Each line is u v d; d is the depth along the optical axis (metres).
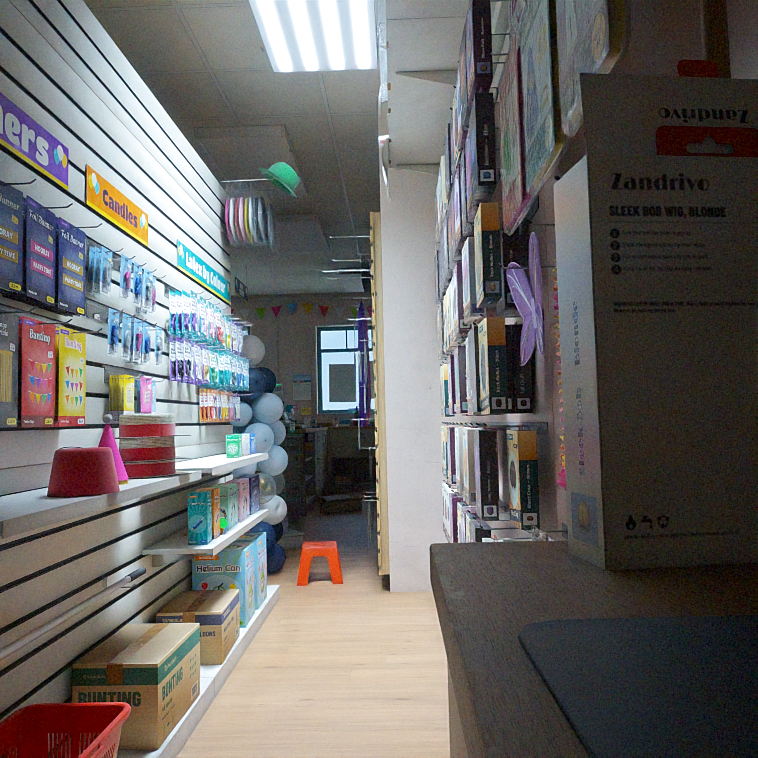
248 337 4.537
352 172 5.494
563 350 0.466
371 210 6.499
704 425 0.420
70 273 1.947
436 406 4.093
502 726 0.206
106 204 2.362
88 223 2.232
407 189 4.181
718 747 0.183
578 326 0.440
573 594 0.355
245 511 3.378
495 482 2.000
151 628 2.328
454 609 0.333
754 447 0.423
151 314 2.676
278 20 3.266
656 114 0.436
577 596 0.351
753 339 0.427
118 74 2.522
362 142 4.908
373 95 4.203
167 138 3.053
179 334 3.149
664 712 0.205
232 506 3.110
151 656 2.047
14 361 1.645
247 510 3.427
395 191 4.182
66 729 1.713
